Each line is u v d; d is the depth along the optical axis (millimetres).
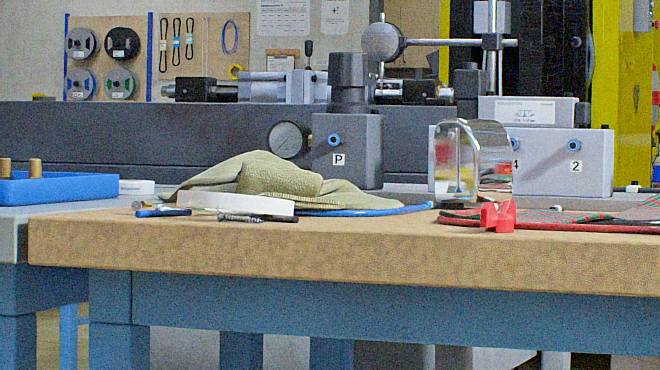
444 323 1307
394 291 1320
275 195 1412
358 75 1704
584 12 6244
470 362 2055
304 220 1381
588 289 1218
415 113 2018
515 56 6486
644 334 1255
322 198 1559
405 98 4437
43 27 13489
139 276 1394
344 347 1906
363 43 2331
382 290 1323
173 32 13087
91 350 1412
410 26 14882
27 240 1393
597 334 1267
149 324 1393
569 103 1628
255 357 1951
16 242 1377
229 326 1368
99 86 13290
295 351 2188
